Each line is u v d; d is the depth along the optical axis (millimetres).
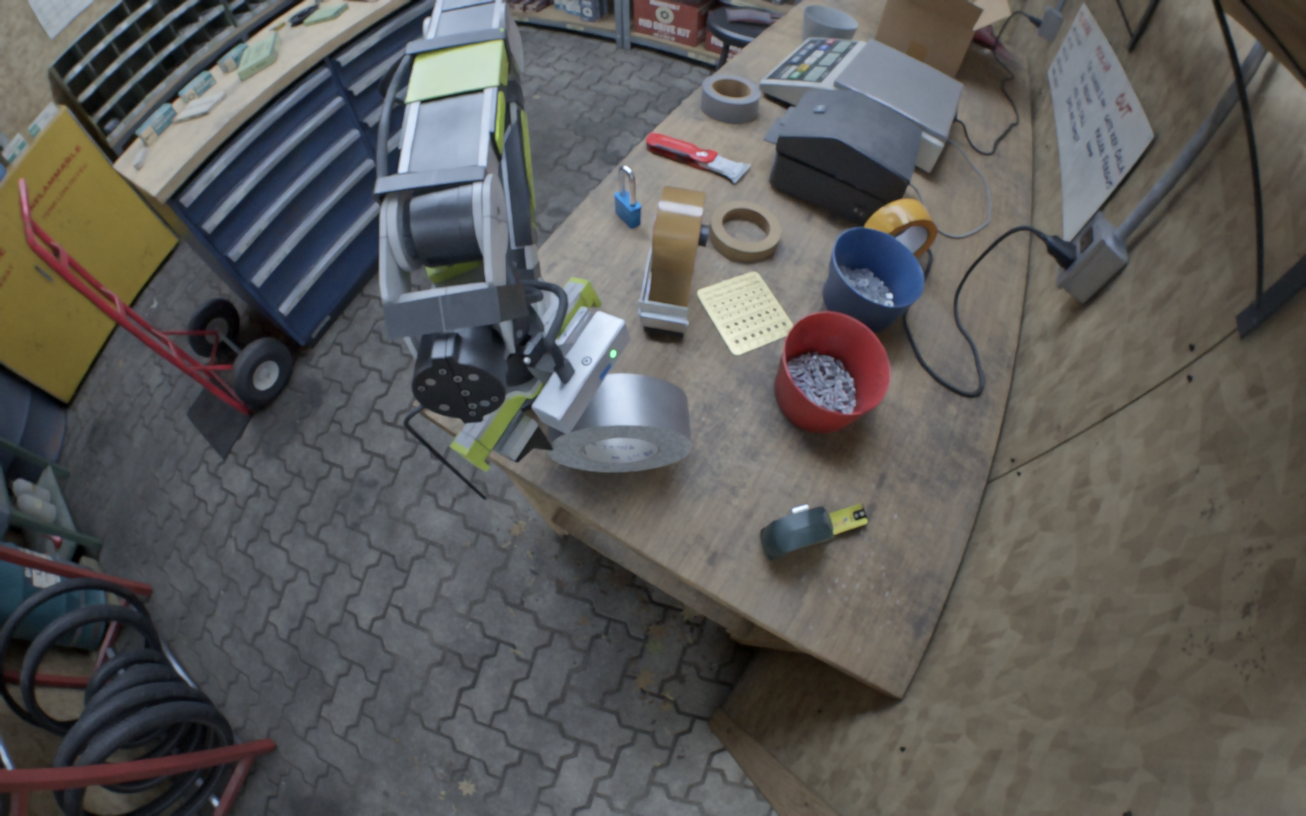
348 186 1396
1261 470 141
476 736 1273
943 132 674
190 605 1397
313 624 1387
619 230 720
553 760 1248
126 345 1815
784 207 731
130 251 1720
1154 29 273
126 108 1467
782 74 798
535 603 1398
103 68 1180
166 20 1214
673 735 1263
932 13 787
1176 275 280
